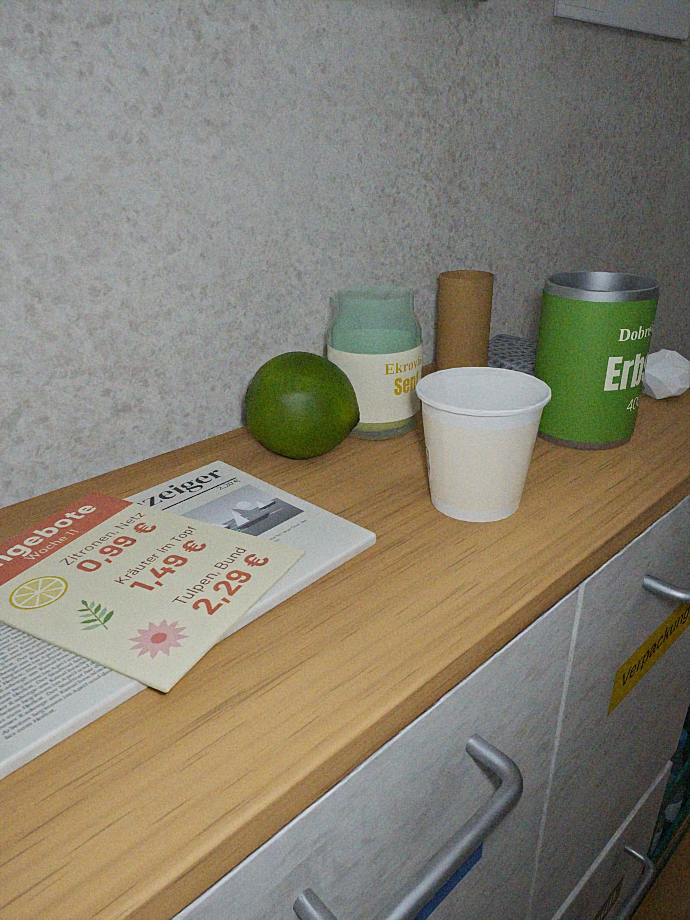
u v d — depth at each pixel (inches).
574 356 16.89
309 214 19.87
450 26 21.39
